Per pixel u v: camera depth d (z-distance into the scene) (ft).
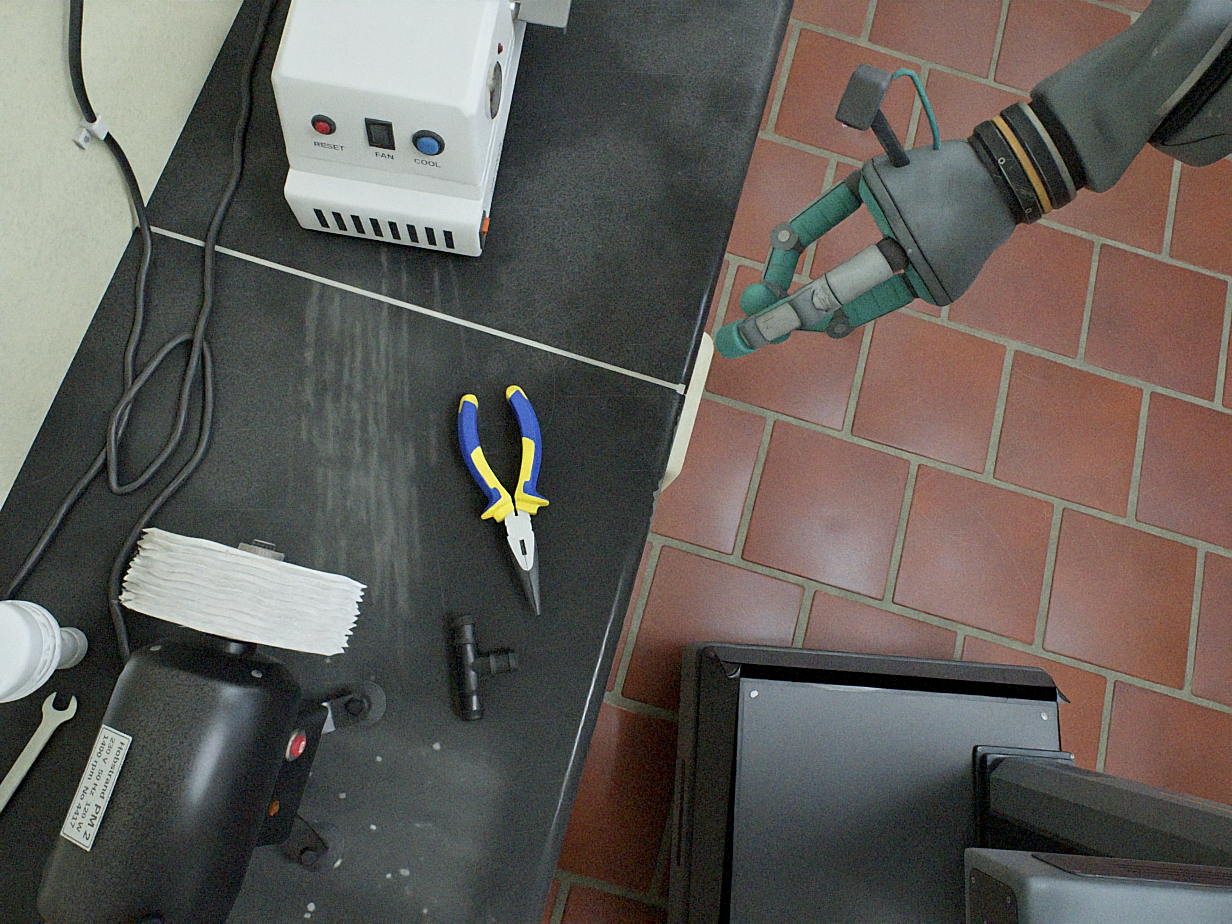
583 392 2.074
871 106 1.344
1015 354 5.124
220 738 1.345
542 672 1.914
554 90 2.260
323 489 1.963
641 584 4.603
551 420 2.051
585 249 2.162
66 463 1.923
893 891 3.563
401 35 1.722
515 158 2.203
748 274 5.082
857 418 4.934
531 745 1.876
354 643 1.891
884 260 1.441
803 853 3.565
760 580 4.663
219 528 1.922
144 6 1.857
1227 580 4.914
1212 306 5.326
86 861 1.279
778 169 5.266
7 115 1.573
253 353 2.021
